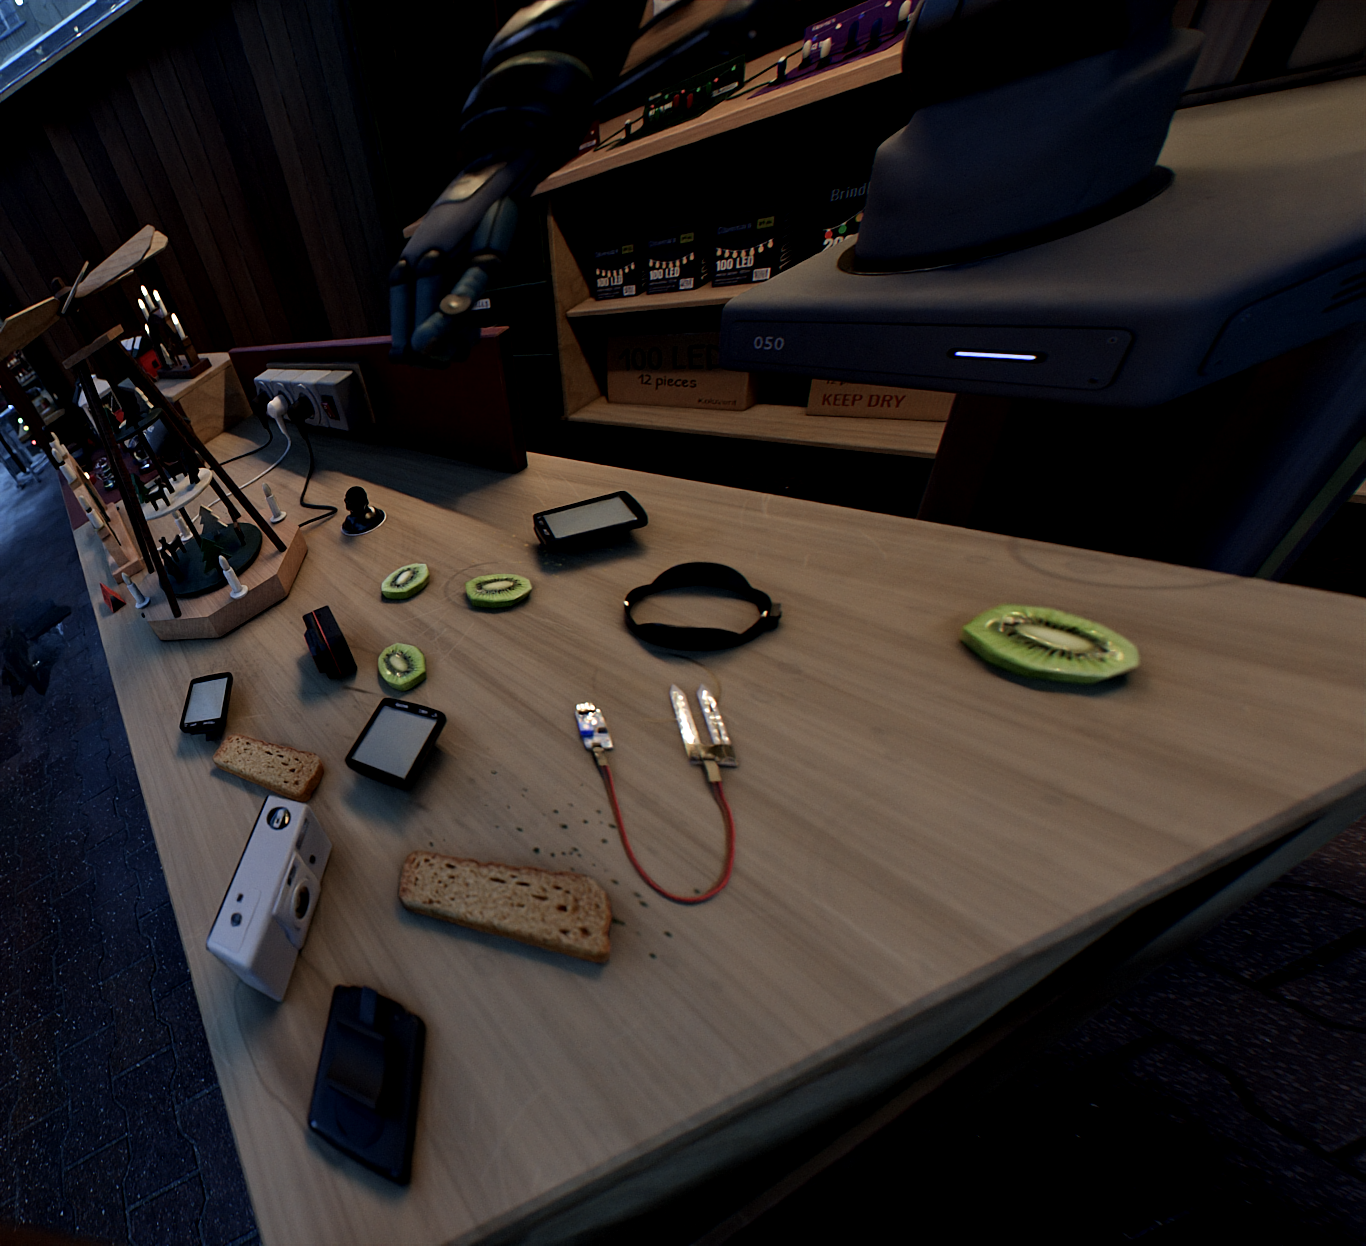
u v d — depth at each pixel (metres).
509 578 0.486
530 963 0.287
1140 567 0.282
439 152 1.979
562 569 0.475
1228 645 0.246
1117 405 0.346
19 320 0.495
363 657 0.518
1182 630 0.257
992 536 0.326
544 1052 0.259
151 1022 1.167
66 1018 1.273
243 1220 0.864
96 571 1.063
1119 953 0.224
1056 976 0.228
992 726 0.265
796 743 0.299
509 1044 0.268
